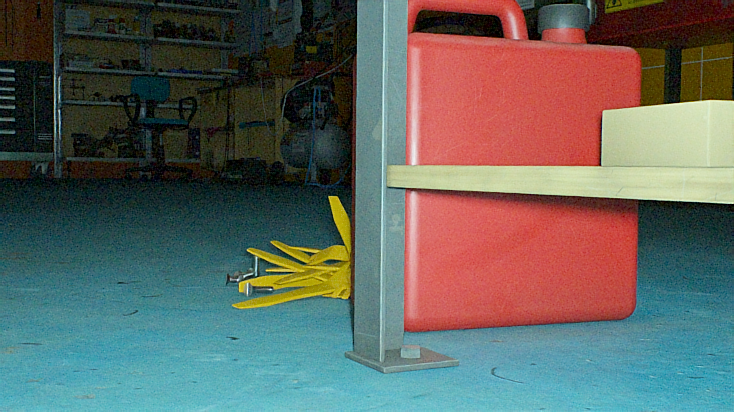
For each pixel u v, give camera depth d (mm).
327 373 622
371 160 645
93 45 8612
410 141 757
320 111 6141
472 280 780
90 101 8228
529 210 797
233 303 931
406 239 761
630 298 840
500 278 790
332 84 6391
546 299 807
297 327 797
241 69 7706
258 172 6663
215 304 924
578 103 811
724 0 3111
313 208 3018
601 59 818
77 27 8212
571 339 755
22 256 1381
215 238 1750
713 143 553
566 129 808
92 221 2227
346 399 553
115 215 2494
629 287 839
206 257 1390
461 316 778
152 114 8098
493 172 528
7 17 8084
